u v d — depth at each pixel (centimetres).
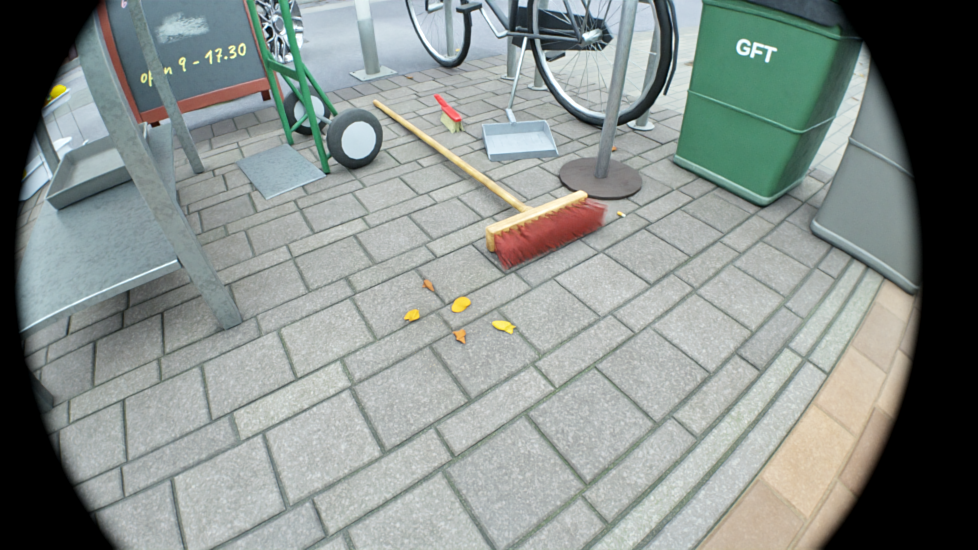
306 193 124.3
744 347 73.3
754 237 99.2
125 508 52.7
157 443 61.9
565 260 94.8
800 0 75.4
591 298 85.1
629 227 104.0
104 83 47.6
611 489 55.7
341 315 84.0
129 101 132.2
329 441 62.9
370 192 122.3
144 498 54.4
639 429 62.6
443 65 226.4
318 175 130.9
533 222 98.1
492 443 62.1
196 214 117.3
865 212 84.7
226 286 92.0
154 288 92.1
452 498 55.8
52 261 69.8
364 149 130.8
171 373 73.1
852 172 84.1
